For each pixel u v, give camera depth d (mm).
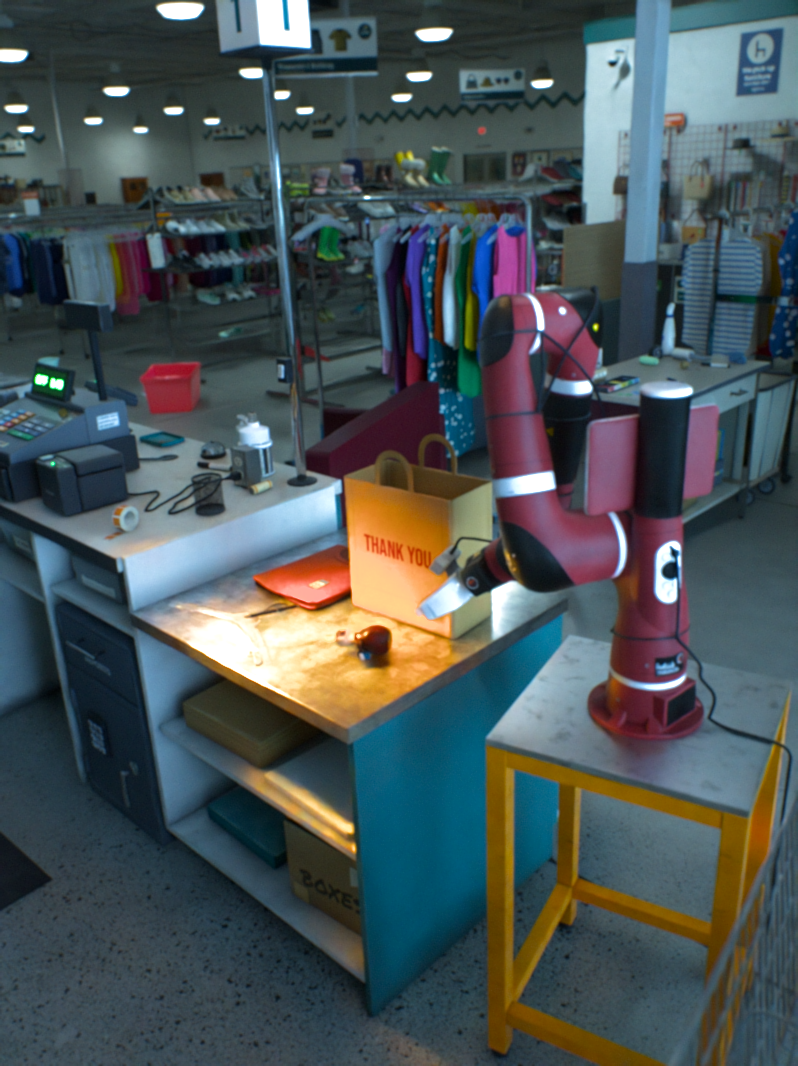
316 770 2162
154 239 8237
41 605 3289
